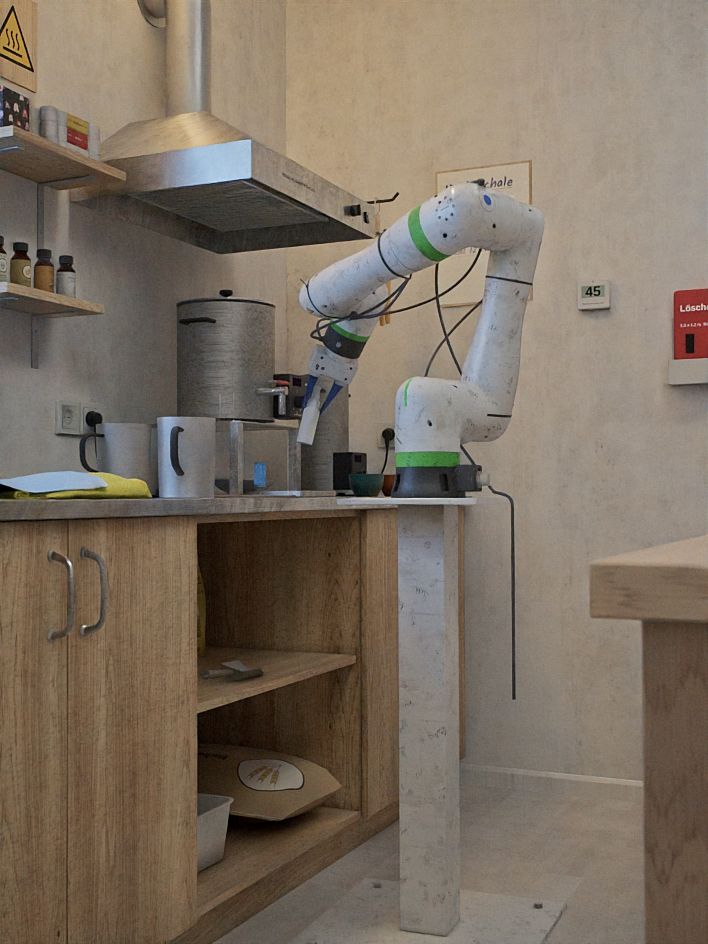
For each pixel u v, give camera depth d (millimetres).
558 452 3576
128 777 2035
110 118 3090
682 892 815
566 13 3595
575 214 3570
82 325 2970
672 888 818
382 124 3845
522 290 2506
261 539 3091
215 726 3138
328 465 3566
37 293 2572
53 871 1850
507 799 3480
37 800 1818
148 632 2095
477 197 2337
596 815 3304
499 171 3665
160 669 2128
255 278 3787
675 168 3447
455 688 2450
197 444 2458
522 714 3606
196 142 2812
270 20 3904
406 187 3805
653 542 3451
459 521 3613
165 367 3309
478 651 3670
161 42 3313
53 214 2873
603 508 3515
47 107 2632
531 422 3614
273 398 3096
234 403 2997
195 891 2224
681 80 3445
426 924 2385
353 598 2976
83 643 1927
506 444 3646
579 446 3550
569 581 3554
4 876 1748
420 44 3795
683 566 790
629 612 805
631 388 3488
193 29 3161
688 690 816
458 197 2336
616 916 2515
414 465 2398
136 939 2049
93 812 1945
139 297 3198
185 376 3037
